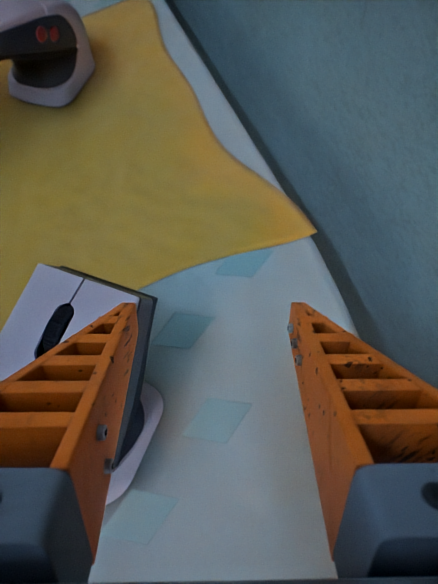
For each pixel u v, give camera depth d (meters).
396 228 0.278
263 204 0.308
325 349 0.111
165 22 0.426
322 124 0.320
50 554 0.062
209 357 0.260
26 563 0.062
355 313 0.404
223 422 0.241
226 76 0.506
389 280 0.314
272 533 0.214
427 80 0.202
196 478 0.229
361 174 0.294
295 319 0.124
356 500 0.071
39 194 0.333
